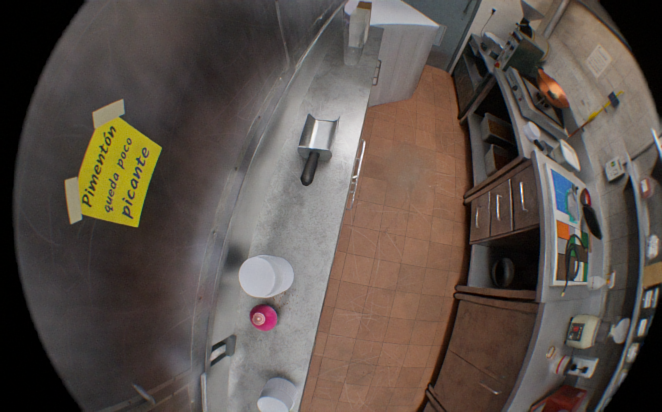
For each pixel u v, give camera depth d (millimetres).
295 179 613
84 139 66
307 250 557
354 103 698
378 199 1546
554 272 525
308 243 562
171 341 208
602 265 441
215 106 257
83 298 65
